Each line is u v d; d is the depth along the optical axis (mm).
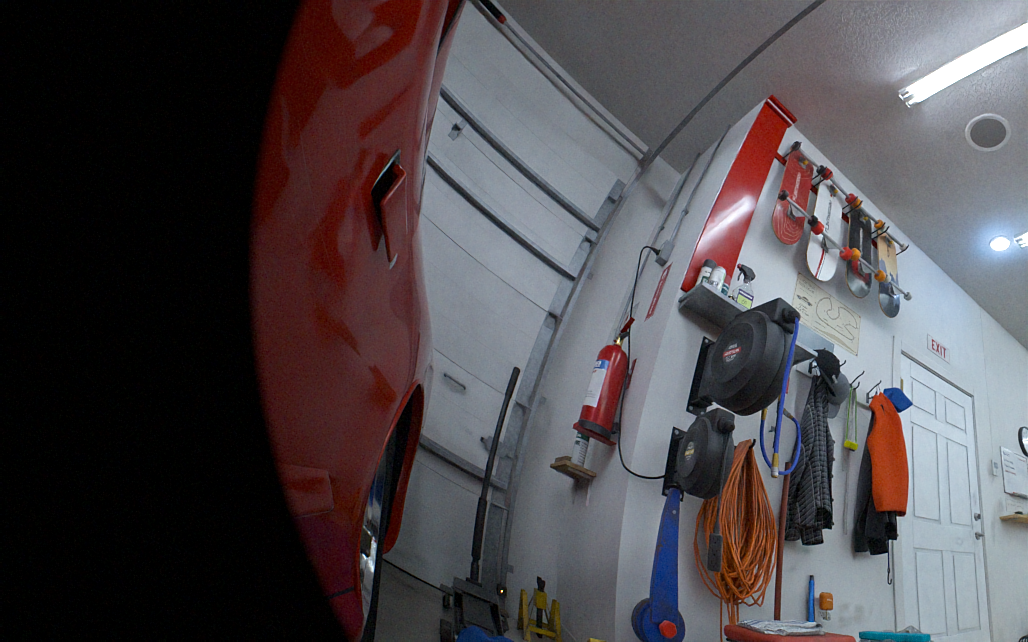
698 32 2099
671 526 1045
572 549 1144
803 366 2099
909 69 2517
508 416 1248
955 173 3163
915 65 2500
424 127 204
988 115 2807
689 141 2673
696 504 1304
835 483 1981
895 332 2973
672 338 1505
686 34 2088
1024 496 3601
